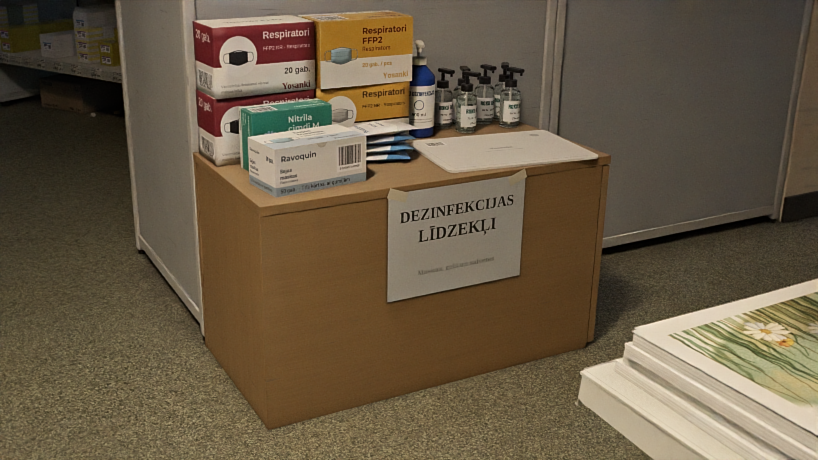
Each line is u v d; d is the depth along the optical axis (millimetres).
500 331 1908
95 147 3513
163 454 1633
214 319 1926
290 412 1722
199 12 1816
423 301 1790
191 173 1913
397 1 2010
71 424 1719
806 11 2612
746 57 2565
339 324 1714
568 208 1893
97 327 2095
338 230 1652
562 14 2217
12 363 1932
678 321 833
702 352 777
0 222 2727
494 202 1796
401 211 1700
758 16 2539
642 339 804
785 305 868
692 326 824
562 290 1955
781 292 896
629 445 1682
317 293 1671
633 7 2323
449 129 2086
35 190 3014
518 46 2195
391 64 1896
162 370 1914
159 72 2051
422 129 2000
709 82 2527
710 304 2262
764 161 2731
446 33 2092
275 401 1699
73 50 3919
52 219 2758
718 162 2640
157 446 1656
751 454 712
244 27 1724
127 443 1663
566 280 1952
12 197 2944
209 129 1787
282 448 1656
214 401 1803
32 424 1717
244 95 1763
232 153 1791
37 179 3126
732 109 2601
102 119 3929
